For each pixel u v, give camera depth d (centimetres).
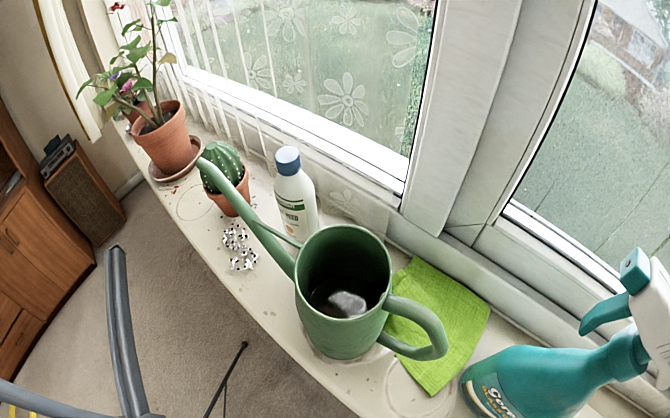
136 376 44.8
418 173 28.3
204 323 108.4
